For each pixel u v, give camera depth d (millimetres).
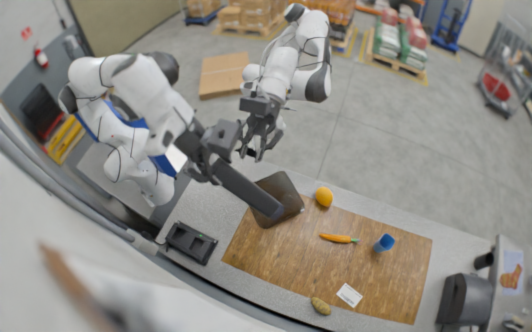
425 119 2501
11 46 1542
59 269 95
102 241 368
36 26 1835
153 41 3958
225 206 1054
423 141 2315
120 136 746
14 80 1866
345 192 1064
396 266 856
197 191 1100
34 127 2572
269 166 1158
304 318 779
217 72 2914
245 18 3452
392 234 936
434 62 3296
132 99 360
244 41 3558
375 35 2906
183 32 4015
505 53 2011
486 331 574
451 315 596
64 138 2657
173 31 4115
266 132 612
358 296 806
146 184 921
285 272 886
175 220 1022
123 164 762
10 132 370
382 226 961
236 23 3601
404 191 2005
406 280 815
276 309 806
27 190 219
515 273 676
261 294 842
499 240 822
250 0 3117
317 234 965
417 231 930
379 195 2003
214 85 2761
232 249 946
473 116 2552
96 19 2906
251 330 267
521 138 2315
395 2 4218
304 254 922
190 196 1087
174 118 410
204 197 1082
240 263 913
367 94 2737
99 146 1460
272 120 613
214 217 1027
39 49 2044
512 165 2053
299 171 2178
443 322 622
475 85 3007
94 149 1448
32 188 256
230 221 1015
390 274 840
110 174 740
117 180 767
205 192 1096
